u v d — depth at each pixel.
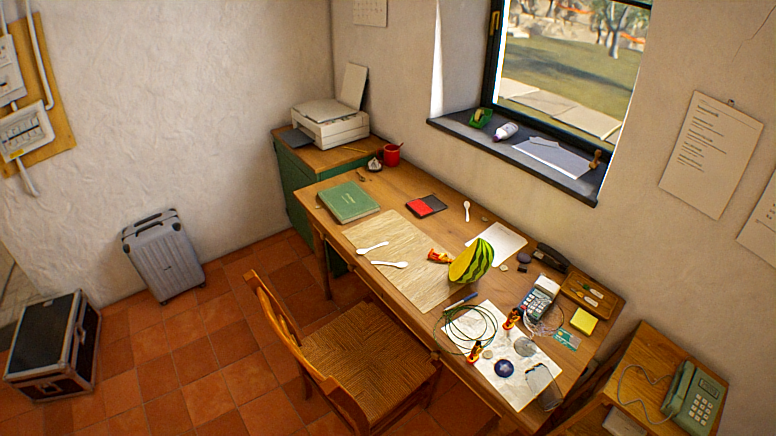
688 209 0.683
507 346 0.824
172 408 1.207
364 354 1.103
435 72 1.342
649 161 0.750
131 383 1.262
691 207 0.674
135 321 1.591
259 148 1.942
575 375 0.728
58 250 1.299
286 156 1.835
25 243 1.130
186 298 1.789
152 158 1.524
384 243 1.166
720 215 0.602
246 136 1.848
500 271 1.062
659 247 0.790
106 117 1.254
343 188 1.430
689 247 0.703
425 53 1.321
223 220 2.005
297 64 1.825
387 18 1.419
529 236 1.209
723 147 0.547
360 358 1.087
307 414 1.289
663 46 0.600
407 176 1.562
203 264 2.041
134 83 1.282
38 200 1.129
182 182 1.707
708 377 0.598
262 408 1.290
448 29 1.261
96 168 1.320
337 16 1.737
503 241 1.183
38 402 0.964
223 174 1.863
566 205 1.045
